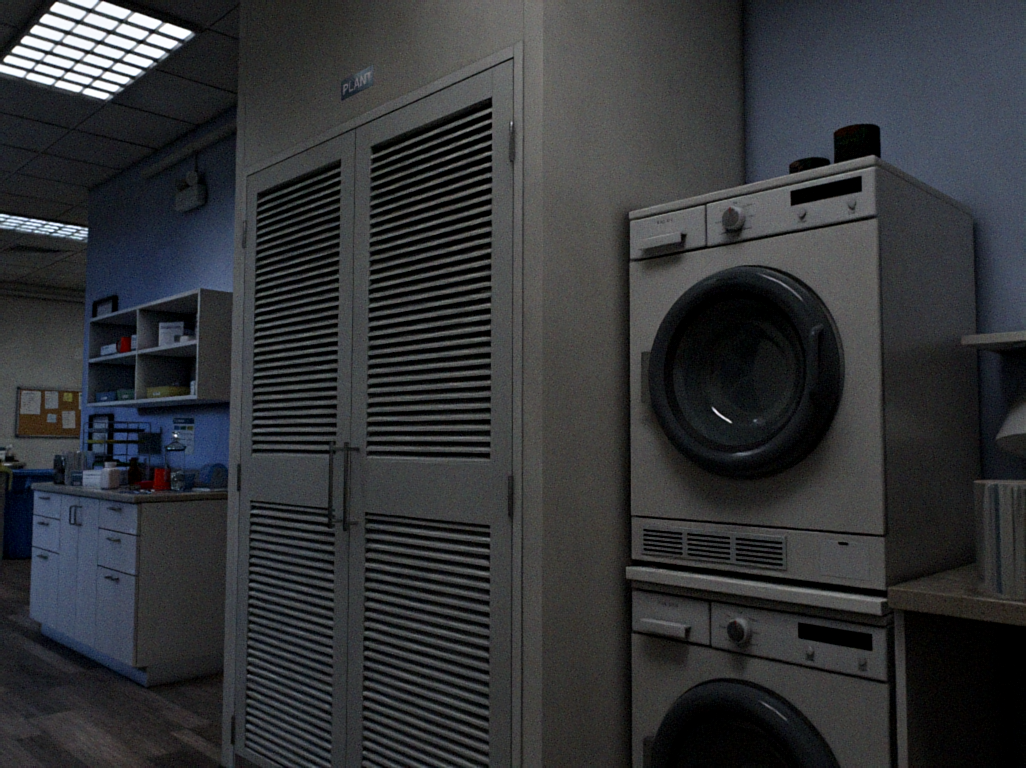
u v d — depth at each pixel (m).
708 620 1.894
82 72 4.461
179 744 3.354
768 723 1.733
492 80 2.058
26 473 8.510
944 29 2.161
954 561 1.881
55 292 10.798
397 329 2.285
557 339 1.941
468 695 2.023
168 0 3.741
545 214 1.932
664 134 2.265
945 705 1.710
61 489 4.857
